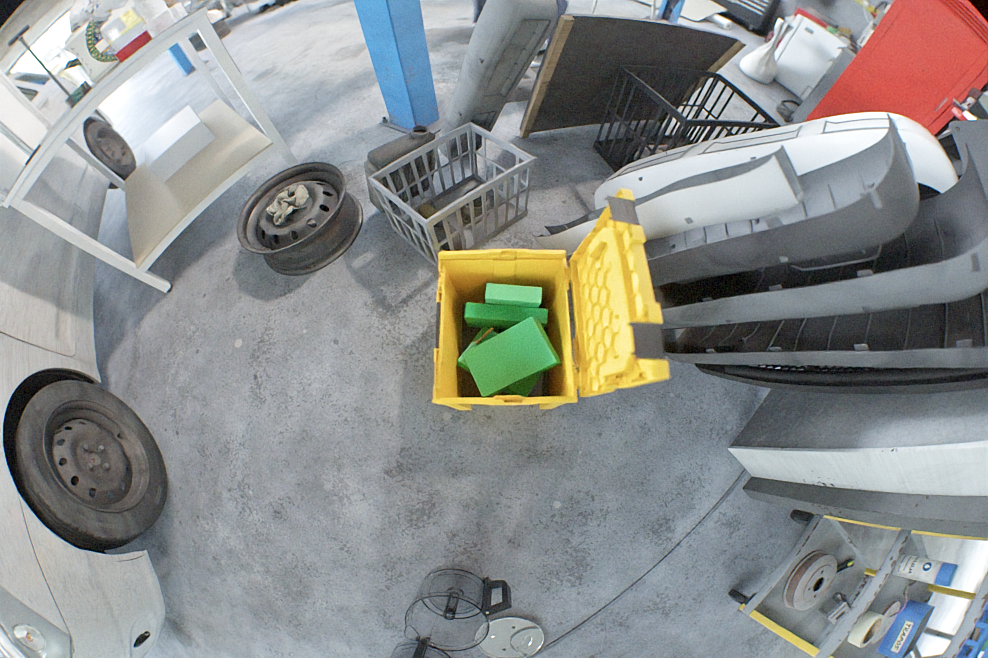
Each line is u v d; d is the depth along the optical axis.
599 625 0.738
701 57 0.710
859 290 0.285
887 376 0.376
